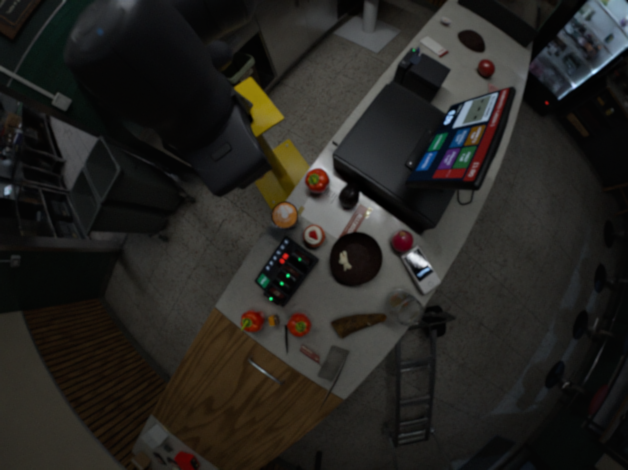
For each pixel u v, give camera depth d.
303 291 0.781
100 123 1.089
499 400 1.402
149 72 0.094
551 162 1.525
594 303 1.293
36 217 1.434
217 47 0.537
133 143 1.472
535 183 1.545
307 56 1.895
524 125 1.592
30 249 0.891
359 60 1.832
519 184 1.571
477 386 1.464
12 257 0.718
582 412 0.789
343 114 1.801
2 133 1.242
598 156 1.195
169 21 0.083
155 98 0.112
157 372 1.725
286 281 0.688
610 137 0.907
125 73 0.084
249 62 1.383
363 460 1.511
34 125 2.252
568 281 1.405
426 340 1.579
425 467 1.410
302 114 1.843
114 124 1.205
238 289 0.808
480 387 1.458
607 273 1.280
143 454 0.787
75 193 1.130
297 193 0.811
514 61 0.744
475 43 0.737
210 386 0.790
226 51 0.561
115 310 1.929
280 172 1.673
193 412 0.788
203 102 0.150
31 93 0.491
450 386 1.504
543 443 0.982
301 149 1.814
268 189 1.804
